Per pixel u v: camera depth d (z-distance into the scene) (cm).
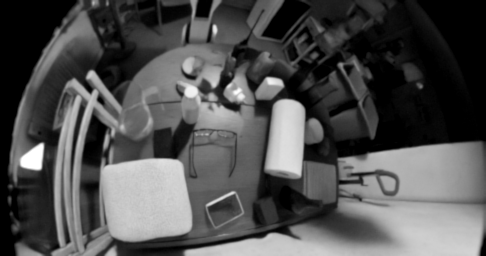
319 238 42.2
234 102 44.9
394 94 259.7
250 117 47.2
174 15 85.2
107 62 60.9
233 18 117.9
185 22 93.5
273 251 38.8
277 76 52.4
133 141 32.3
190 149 39.7
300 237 46.0
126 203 21.2
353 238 35.6
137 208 22.6
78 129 41.3
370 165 82.3
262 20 103.5
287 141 39.0
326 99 84.5
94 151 69.7
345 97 70.7
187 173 39.4
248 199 46.8
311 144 58.7
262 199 46.0
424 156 36.0
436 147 24.9
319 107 62.7
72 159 22.4
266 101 49.8
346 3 73.8
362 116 67.5
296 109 39.8
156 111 34.8
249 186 47.0
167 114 36.4
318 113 61.9
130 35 66.1
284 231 54.1
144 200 23.5
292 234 49.9
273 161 40.2
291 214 53.8
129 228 21.3
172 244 37.6
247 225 46.7
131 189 22.0
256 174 47.9
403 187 55.2
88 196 33.9
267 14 92.2
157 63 33.1
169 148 35.6
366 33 123.1
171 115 36.9
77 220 15.6
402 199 56.0
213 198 42.4
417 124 157.6
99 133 71.0
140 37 73.6
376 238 30.1
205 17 39.9
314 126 56.2
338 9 98.8
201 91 40.3
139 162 23.0
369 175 64.7
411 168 47.7
